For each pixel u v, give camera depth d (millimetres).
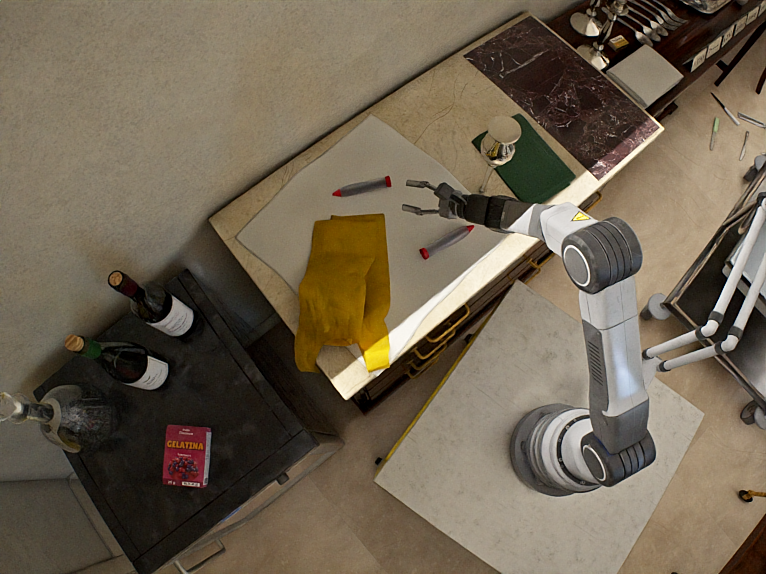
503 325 1188
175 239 1052
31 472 1381
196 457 930
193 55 708
